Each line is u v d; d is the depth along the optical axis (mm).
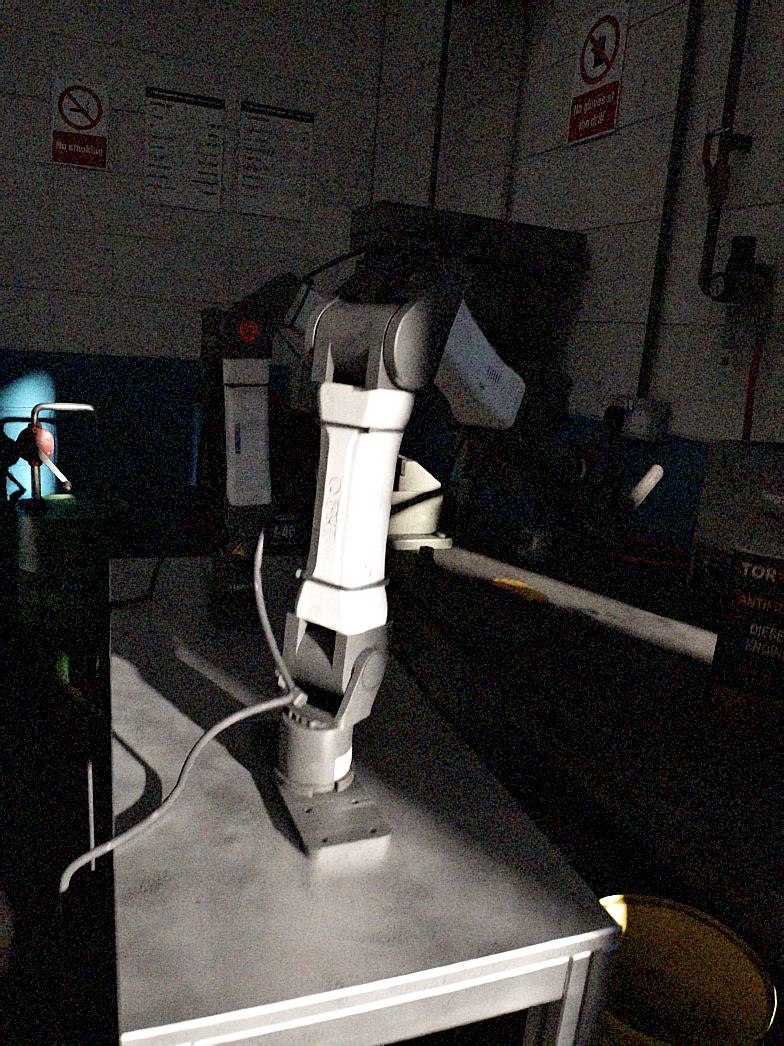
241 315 956
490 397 737
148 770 661
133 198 2868
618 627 1089
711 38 1488
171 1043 417
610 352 1807
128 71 2753
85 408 2654
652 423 1621
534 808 1838
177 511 3229
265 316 965
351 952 481
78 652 2670
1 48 2581
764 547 814
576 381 1932
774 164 1364
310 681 639
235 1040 434
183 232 2968
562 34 1949
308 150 3066
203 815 607
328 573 616
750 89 1409
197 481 2650
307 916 509
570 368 1954
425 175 2724
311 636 638
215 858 558
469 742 2480
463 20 2441
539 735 896
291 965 467
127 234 2892
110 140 2789
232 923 497
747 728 811
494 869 573
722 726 811
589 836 1744
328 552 615
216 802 625
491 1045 1182
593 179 1850
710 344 1520
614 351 1794
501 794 672
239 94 2918
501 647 981
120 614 1005
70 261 2840
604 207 1814
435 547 1418
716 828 628
